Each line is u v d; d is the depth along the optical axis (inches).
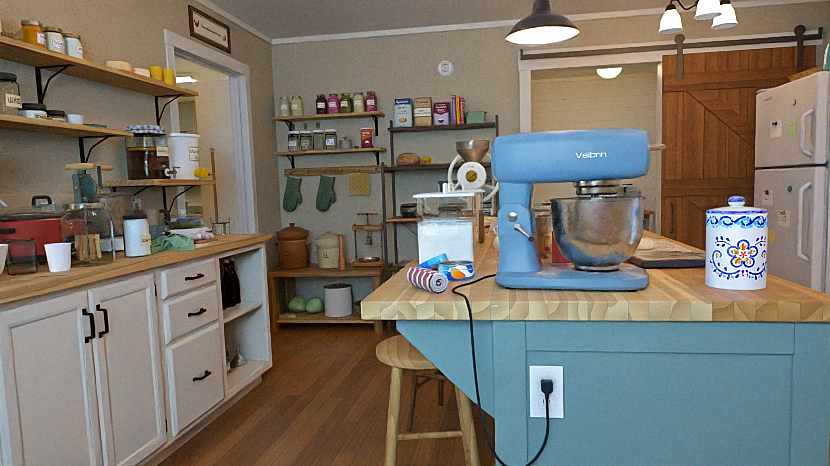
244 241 114.36
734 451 44.91
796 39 159.50
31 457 64.53
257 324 129.16
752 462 44.77
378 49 180.82
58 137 97.93
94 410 73.96
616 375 45.81
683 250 72.98
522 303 45.59
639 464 46.22
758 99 141.79
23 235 79.74
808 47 159.49
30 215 80.30
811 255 118.06
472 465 66.07
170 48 129.95
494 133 177.57
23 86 91.07
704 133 166.13
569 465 47.17
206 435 103.24
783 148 129.28
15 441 62.20
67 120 94.23
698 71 164.71
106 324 74.72
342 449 95.88
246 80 167.24
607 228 47.34
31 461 64.52
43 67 93.15
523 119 175.19
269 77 184.62
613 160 48.02
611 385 45.95
